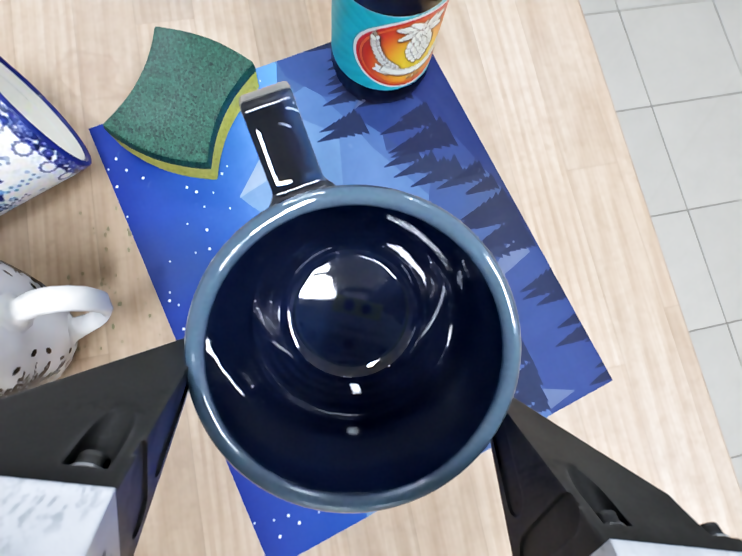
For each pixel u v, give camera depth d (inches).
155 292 11.87
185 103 11.71
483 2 14.55
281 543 10.90
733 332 49.61
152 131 11.49
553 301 12.71
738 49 57.13
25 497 2.74
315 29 13.81
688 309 49.65
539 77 14.19
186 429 11.29
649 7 57.24
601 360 12.50
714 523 4.22
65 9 13.20
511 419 5.34
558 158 13.70
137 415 3.75
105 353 11.47
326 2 14.03
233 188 12.51
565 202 13.44
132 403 3.89
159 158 11.57
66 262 11.81
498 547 11.41
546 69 14.27
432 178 13.10
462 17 14.37
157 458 4.10
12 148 9.68
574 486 4.30
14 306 7.93
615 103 53.94
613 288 13.04
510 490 5.13
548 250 13.09
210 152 11.66
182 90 11.77
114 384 4.09
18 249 11.77
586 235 13.29
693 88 55.36
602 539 3.68
